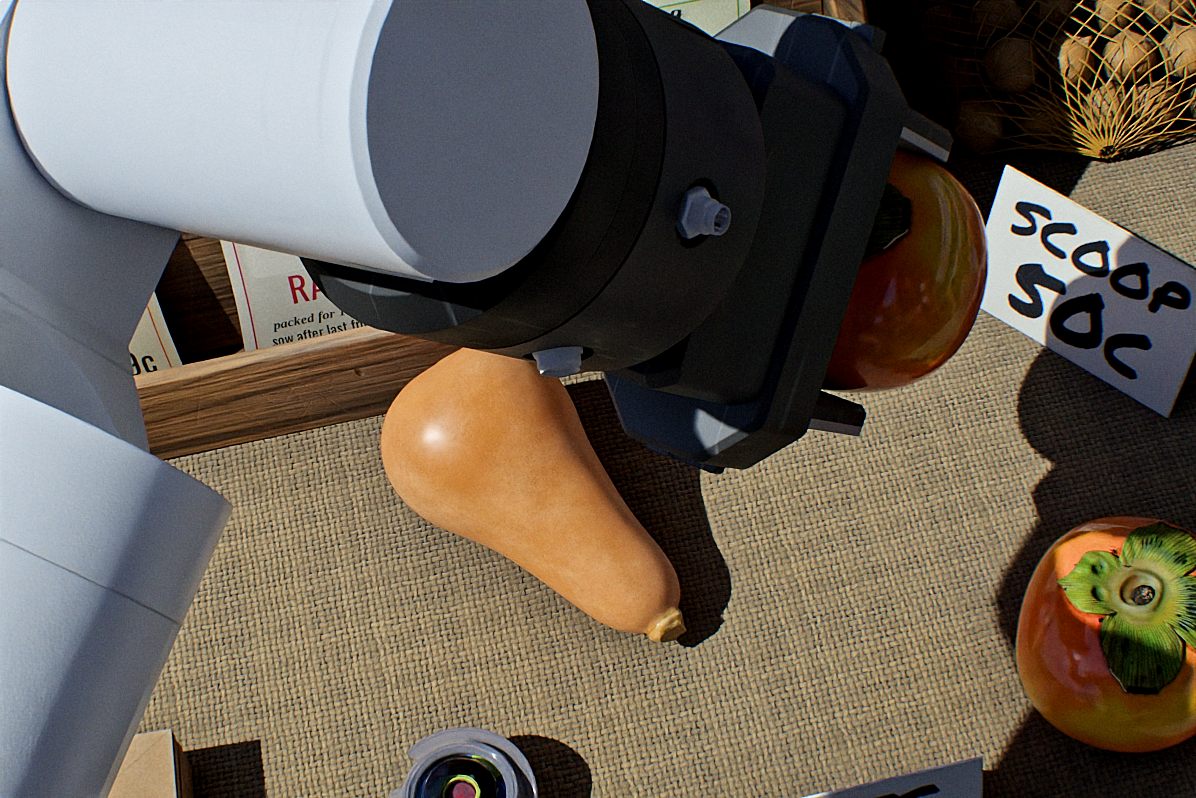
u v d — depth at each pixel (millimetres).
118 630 346
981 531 689
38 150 389
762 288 497
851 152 505
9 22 384
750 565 693
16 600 335
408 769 665
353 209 336
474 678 681
